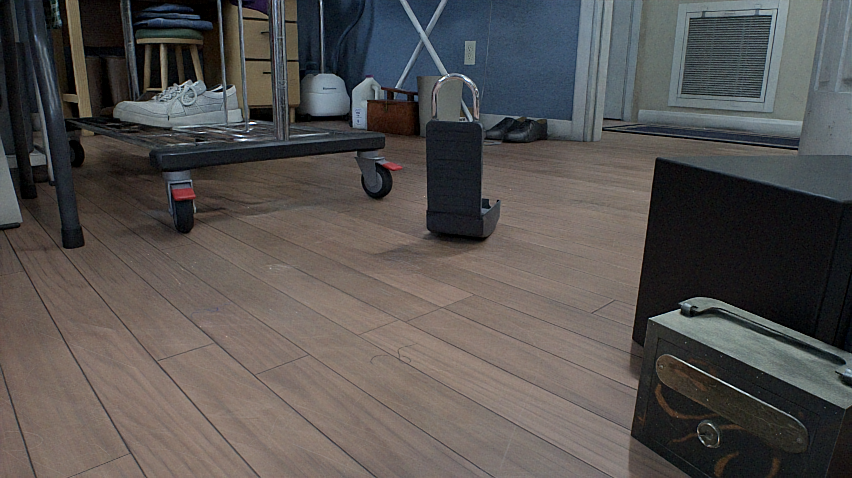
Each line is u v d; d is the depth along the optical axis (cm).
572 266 76.1
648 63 345.5
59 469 34.5
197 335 53.8
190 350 50.8
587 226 97.1
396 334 55.1
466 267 75.0
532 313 60.6
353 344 52.8
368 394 44.5
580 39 223.9
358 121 268.5
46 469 34.4
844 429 27.0
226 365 48.4
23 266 71.8
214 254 78.5
